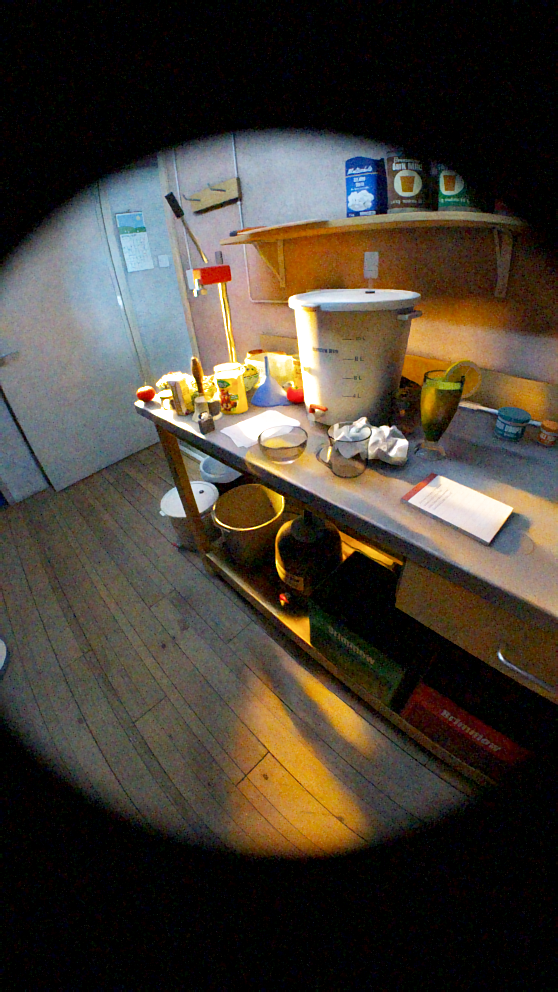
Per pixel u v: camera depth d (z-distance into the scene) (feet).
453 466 1.976
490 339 2.419
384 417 2.498
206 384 3.002
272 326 4.029
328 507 1.830
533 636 1.310
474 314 2.409
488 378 2.526
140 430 8.393
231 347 3.536
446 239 2.251
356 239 2.747
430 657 3.237
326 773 2.902
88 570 5.304
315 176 2.643
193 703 3.545
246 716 3.407
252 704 3.509
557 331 2.040
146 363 7.957
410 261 2.537
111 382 7.354
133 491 7.109
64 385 6.581
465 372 1.767
